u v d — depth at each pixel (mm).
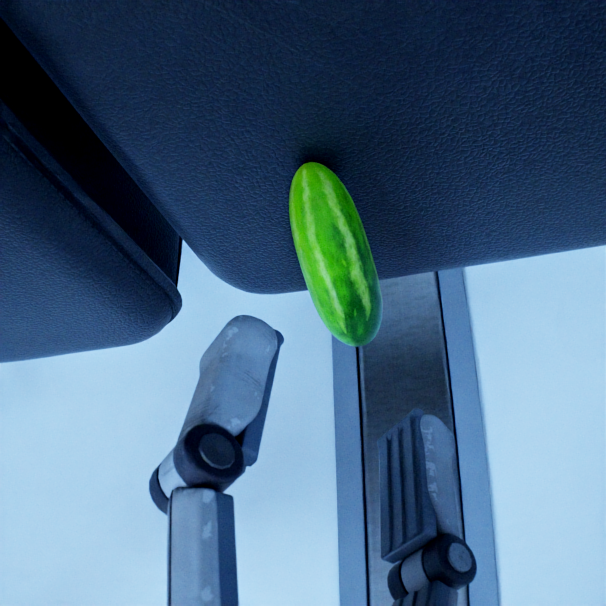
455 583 119
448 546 124
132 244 227
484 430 324
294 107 165
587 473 297
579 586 273
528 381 328
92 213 206
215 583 91
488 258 235
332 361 365
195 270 427
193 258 432
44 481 387
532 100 160
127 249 226
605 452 299
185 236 224
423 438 146
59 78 155
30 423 411
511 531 296
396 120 169
